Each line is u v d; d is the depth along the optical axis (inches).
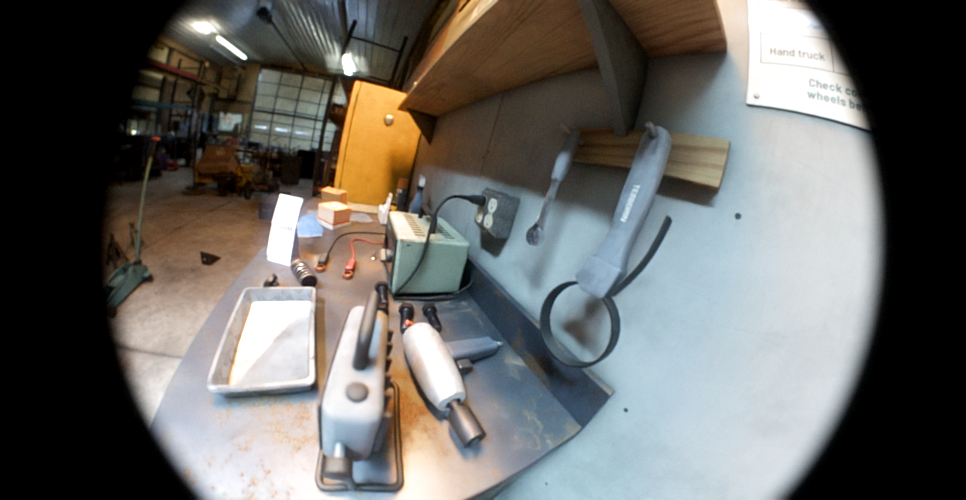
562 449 12.69
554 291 11.93
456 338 17.08
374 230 34.59
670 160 8.99
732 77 6.29
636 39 8.75
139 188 51.82
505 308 18.90
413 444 8.28
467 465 7.95
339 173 48.13
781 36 3.54
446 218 33.99
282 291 13.15
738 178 6.77
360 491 5.04
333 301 16.11
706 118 7.77
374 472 6.35
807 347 3.67
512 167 21.09
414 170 57.21
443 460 7.92
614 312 9.18
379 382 5.72
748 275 6.31
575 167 14.92
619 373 10.77
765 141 5.57
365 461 6.66
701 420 6.55
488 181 24.57
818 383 2.83
